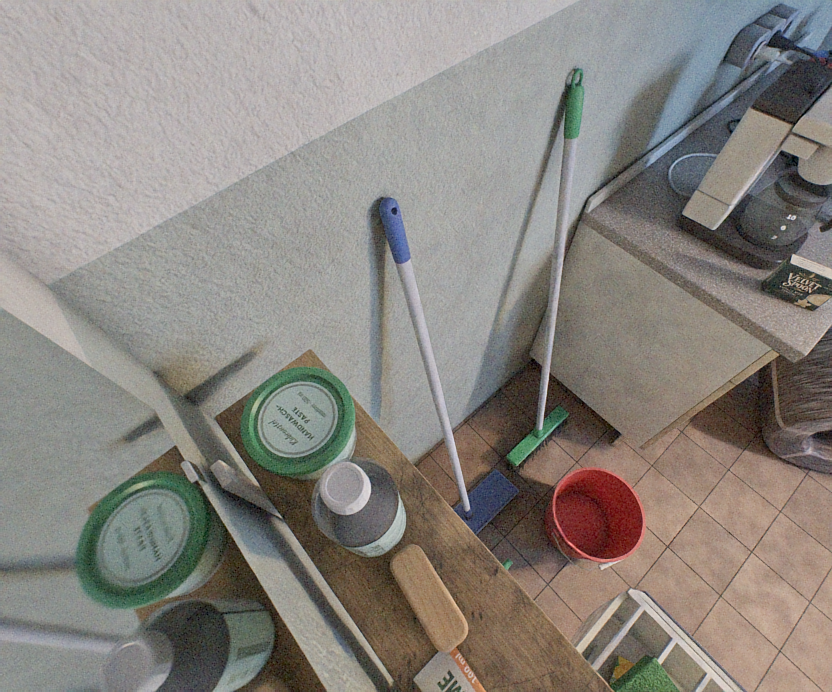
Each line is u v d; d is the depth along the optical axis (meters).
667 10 0.752
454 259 0.825
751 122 0.823
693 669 0.840
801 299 0.934
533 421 1.758
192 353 0.532
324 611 0.438
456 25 0.478
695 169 1.172
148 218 0.389
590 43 0.664
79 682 0.114
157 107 0.338
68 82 0.293
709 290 0.976
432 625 0.397
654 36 0.781
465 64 0.524
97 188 0.346
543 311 1.502
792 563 1.481
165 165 0.370
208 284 0.481
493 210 0.804
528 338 1.608
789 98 0.787
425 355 0.814
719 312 0.983
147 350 0.483
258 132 0.407
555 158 0.832
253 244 0.488
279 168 0.447
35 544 0.135
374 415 1.074
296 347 0.670
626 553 1.285
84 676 0.117
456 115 0.572
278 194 0.467
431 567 0.421
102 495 0.191
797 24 1.313
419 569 0.420
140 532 0.198
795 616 1.407
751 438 1.695
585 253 1.195
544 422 1.662
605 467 1.659
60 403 0.216
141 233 0.394
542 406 1.459
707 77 1.094
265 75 0.377
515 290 1.174
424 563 0.422
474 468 1.673
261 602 0.272
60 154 0.316
